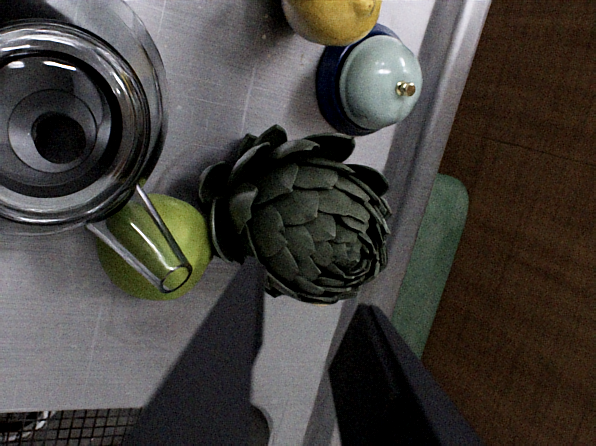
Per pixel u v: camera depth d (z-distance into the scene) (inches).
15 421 24.70
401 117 18.00
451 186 35.38
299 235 14.39
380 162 20.14
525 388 39.68
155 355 18.35
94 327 17.17
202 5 15.90
